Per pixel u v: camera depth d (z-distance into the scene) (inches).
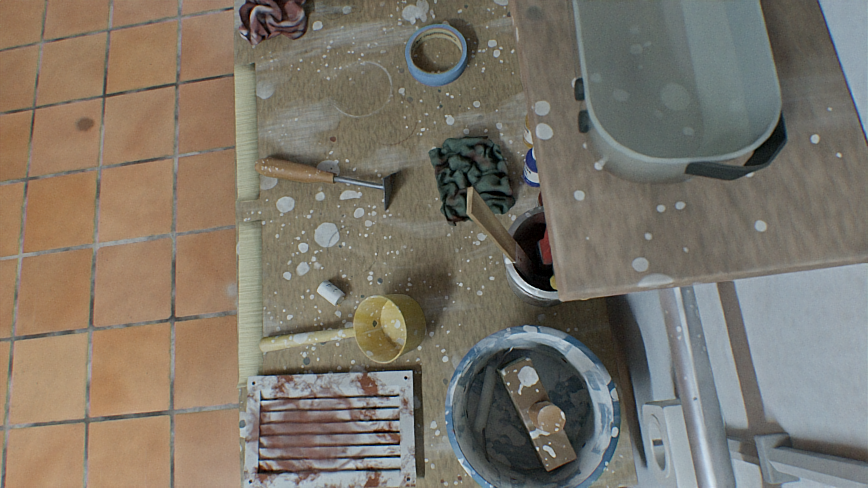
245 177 32.59
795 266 9.42
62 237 67.94
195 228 66.49
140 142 70.25
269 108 33.63
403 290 30.01
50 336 64.84
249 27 34.82
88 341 64.23
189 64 72.53
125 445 60.71
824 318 11.84
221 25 73.61
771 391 14.49
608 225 9.87
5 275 67.41
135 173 69.19
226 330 62.94
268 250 31.32
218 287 64.32
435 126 32.27
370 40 34.16
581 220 9.94
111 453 60.63
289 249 31.22
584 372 25.37
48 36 76.13
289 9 34.38
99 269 66.37
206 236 66.09
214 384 61.50
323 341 28.67
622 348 29.78
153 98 71.74
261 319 30.33
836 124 9.93
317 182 32.09
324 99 33.42
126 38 74.64
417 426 28.17
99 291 65.64
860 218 9.47
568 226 9.93
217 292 64.18
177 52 73.26
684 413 13.97
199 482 58.96
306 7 35.24
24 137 72.24
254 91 34.02
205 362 62.23
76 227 68.10
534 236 29.75
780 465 13.20
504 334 24.07
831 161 9.77
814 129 9.95
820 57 10.29
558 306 29.01
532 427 23.86
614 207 9.94
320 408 28.24
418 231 30.76
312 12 35.10
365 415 28.16
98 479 60.03
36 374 63.77
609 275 9.65
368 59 33.83
